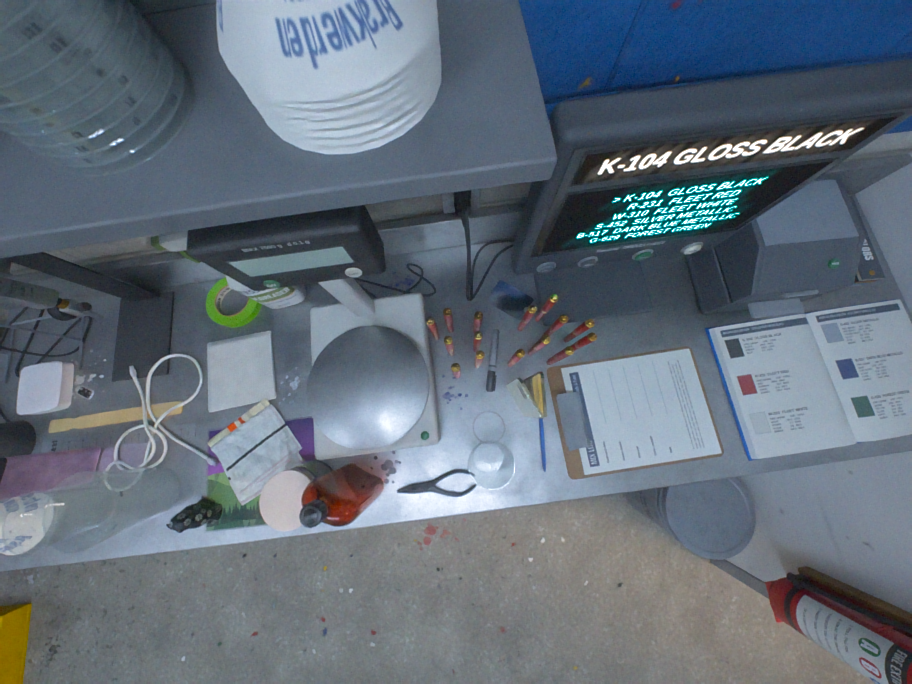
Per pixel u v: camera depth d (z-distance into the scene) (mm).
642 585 1346
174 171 226
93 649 1359
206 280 709
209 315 676
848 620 724
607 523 1403
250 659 1333
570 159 299
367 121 204
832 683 1245
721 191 380
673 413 613
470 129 225
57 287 651
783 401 598
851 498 810
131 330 688
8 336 701
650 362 635
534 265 527
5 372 676
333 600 1373
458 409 633
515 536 1404
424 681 1297
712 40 372
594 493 591
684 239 503
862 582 806
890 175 660
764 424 593
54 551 599
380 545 1414
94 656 1353
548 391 635
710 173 345
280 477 523
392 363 570
